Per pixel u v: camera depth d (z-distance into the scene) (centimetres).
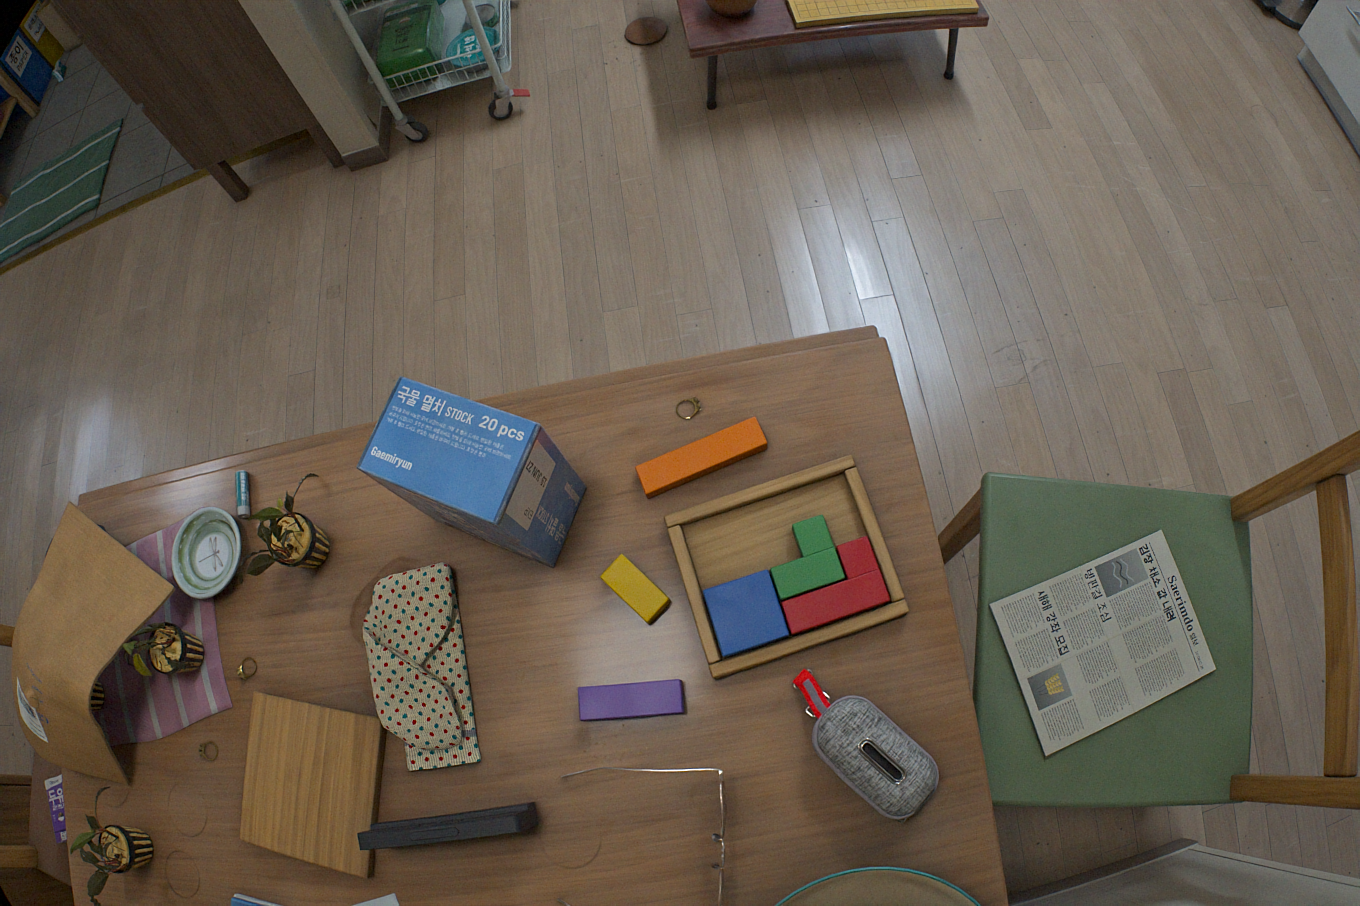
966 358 150.3
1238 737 83.9
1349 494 133.2
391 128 184.2
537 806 63.2
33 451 167.2
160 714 68.0
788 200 165.2
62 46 231.2
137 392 168.0
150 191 190.8
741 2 147.1
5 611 153.4
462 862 62.1
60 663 59.2
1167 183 159.8
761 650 64.3
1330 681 67.6
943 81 173.1
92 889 52.9
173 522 74.7
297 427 159.4
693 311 158.6
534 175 173.8
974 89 171.8
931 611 65.4
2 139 219.4
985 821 59.5
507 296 164.0
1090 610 91.1
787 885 59.5
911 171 165.2
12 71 201.7
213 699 68.1
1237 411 141.6
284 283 172.1
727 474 70.8
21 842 96.0
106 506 76.4
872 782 57.3
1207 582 90.6
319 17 143.0
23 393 174.1
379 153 177.3
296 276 172.3
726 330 156.6
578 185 171.5
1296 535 132.3
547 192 171.8
